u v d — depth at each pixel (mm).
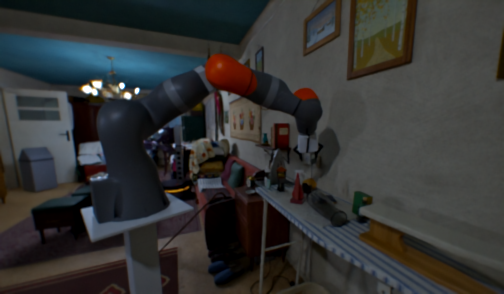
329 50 1210
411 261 540
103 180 724
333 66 1187
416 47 771
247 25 2279
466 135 651
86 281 1614
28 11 1985
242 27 2325
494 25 580
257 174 2111
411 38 770
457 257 692
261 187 1250
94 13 2025
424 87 754
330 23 1177
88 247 2069
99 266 1788
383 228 624
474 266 652
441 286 473
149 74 4381
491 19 585
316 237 689
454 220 694
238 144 3293
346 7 1071
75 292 1507
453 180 690
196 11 1998
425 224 542
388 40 863
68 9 1955
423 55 751
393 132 875
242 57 2814
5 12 1938
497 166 591
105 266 1787
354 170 1087
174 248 2048
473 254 419
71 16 2078
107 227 683
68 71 4118
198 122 6296
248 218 1628
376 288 1002
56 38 2205
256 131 2431
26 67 3831
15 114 3995
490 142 601
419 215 797
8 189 4029
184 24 2251
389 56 863
